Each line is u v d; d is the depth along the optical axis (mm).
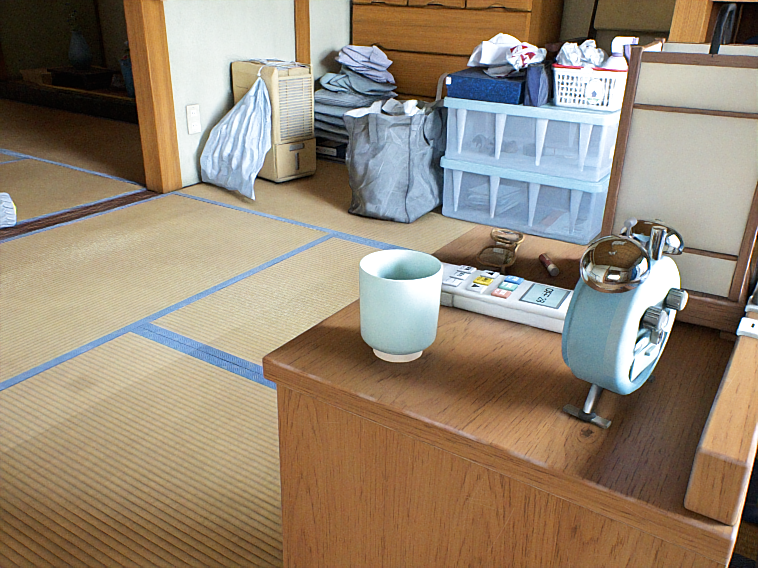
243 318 2024
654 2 3367
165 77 3014
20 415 1564
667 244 565
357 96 3660
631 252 486
